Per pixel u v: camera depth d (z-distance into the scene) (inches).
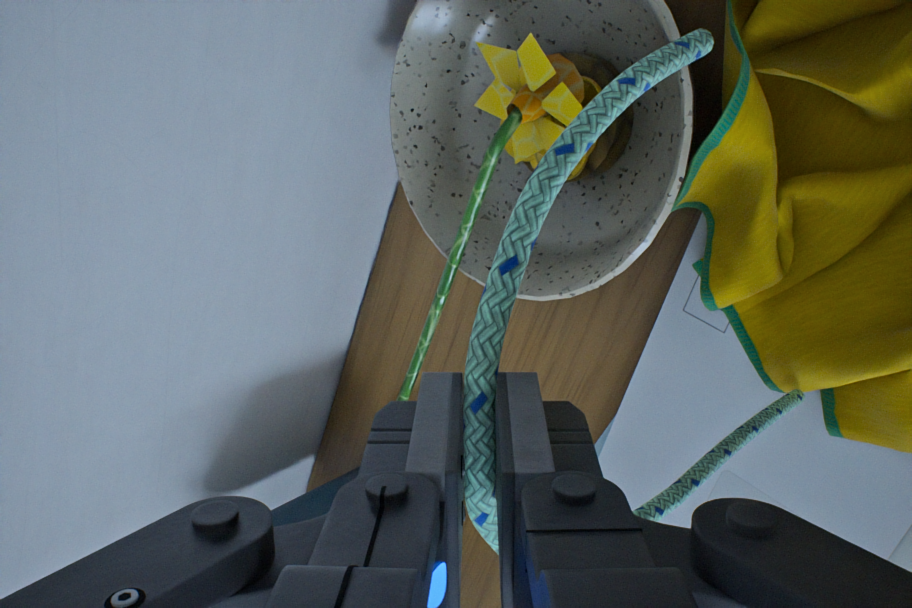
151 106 11.05
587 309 13.80
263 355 16.06
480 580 17.05
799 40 10.59
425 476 3.99
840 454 11.45
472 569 17.13
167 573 3.17
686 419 12.86
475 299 15.35
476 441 5.10
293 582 2.78
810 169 10.92
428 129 13.45
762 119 9.96
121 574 3.17
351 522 3.49
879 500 11.25
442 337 16.13
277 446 18.39
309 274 15.67
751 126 9.92
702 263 11.94
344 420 18.75
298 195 14.17
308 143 13.63
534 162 12.60
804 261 10.97
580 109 10.63
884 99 9.29
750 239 10.67
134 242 12.14
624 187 12.43
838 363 10.27
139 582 3.12
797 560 3.21
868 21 10.13
